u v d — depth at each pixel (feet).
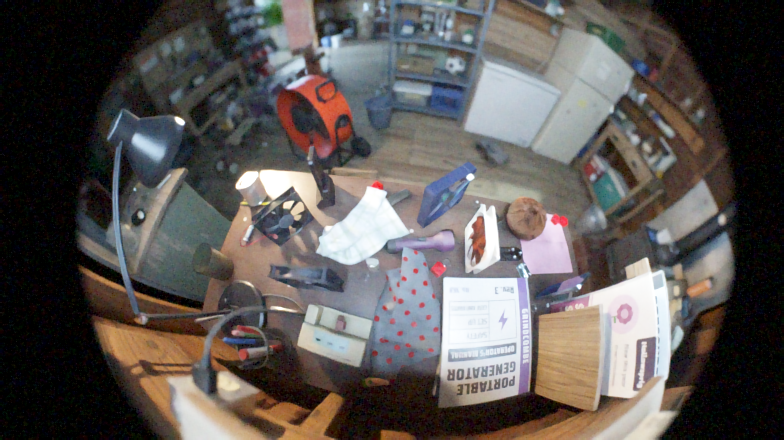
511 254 1.469
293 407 0.845
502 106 5.047
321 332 0.979
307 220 1.465
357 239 1.438
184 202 1.186
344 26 14.678
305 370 0.960
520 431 0.710
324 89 3.244
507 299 1.218
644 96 2.322
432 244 1.384
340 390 0.925
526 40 3.929
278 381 1.153
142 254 0.622
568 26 2.469
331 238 1.407
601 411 0.348
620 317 0.568
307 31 11.654
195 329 1.077
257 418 0.367
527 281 1.388
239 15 3.640
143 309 0.470
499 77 4.216
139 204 0.818
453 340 1.074
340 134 4.022
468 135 6.310
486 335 1.093
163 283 0.872
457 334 1.095
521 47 4.238
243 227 1.419
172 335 0.707
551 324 1.016
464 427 0.916
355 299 1.252
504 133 5.944
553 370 0.813
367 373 1.010
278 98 3.439
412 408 1.274
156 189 0.944
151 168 0.352
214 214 1.686
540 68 4.679
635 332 0.426
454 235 1.549
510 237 1.579
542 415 0.846
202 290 1.462
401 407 1.277
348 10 12.607
